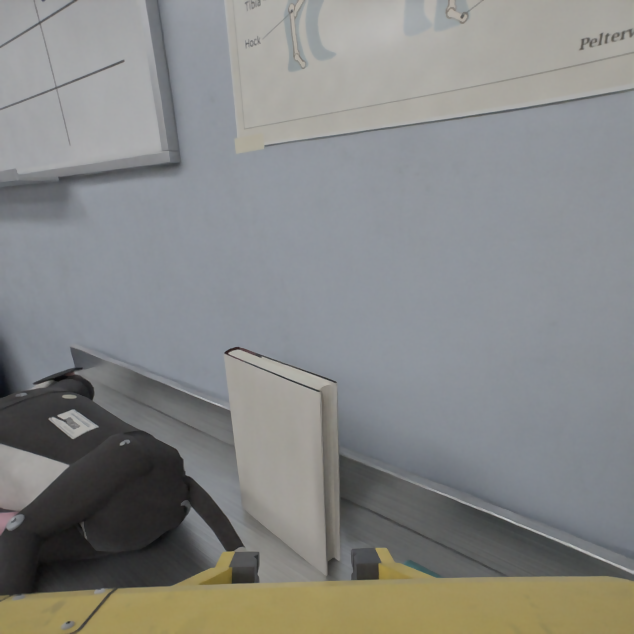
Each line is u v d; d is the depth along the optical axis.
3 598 0.106
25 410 0.514
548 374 0.361
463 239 0.372
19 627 0.093
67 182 0.787
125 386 0.797
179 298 0.671
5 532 0.368
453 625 0.090
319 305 0.497
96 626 0.092
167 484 0.425
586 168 0.304
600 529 0.372
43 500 0.388
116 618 0.094
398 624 0.090
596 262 0.317
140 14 0.510
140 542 0.406
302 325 0.523
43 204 0.877
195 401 0.656
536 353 0.362
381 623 0.090
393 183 0.397
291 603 0.099
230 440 0.626
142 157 0.591
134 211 0.679
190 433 0.669
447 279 0.392
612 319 0.321
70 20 0.608
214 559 0.431
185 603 0.100
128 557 0.438
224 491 0.532
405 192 0.392
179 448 0.629
